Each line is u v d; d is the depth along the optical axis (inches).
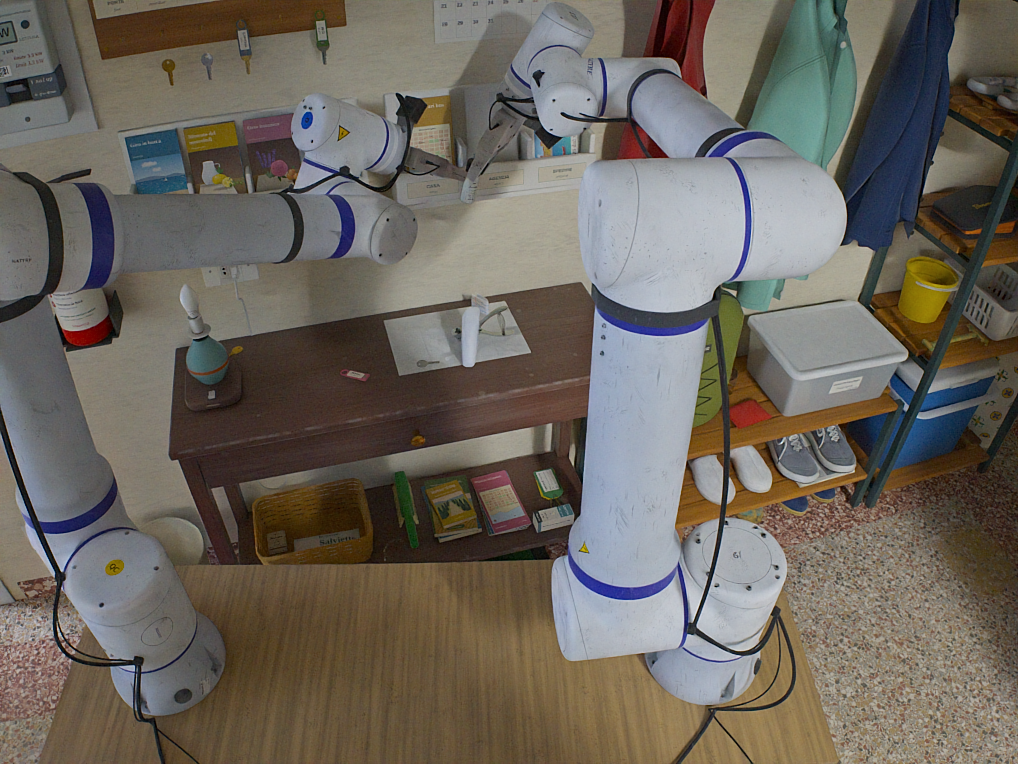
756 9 62.33
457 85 60.26
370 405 62.12
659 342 31.99
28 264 30.16
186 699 46.77
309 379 64.63
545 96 47.25
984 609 81.41
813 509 93.89
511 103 54.14
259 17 52.18
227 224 38.07
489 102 61.22
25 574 80.82
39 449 40.54
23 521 75.24
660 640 42.83
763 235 29.56
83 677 48.81
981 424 99.19
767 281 73.52
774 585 41.90
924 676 75.48
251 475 62.14
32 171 54.65
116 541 44.16
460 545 79.71
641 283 30.69
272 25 52.81
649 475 36.15
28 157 53.88
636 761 45.10
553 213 70.43
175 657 45.43
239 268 63.90
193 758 44.75
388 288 70.77
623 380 33.59
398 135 51.60
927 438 91.41
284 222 40.78
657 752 45.51
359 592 54.80
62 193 31.58
